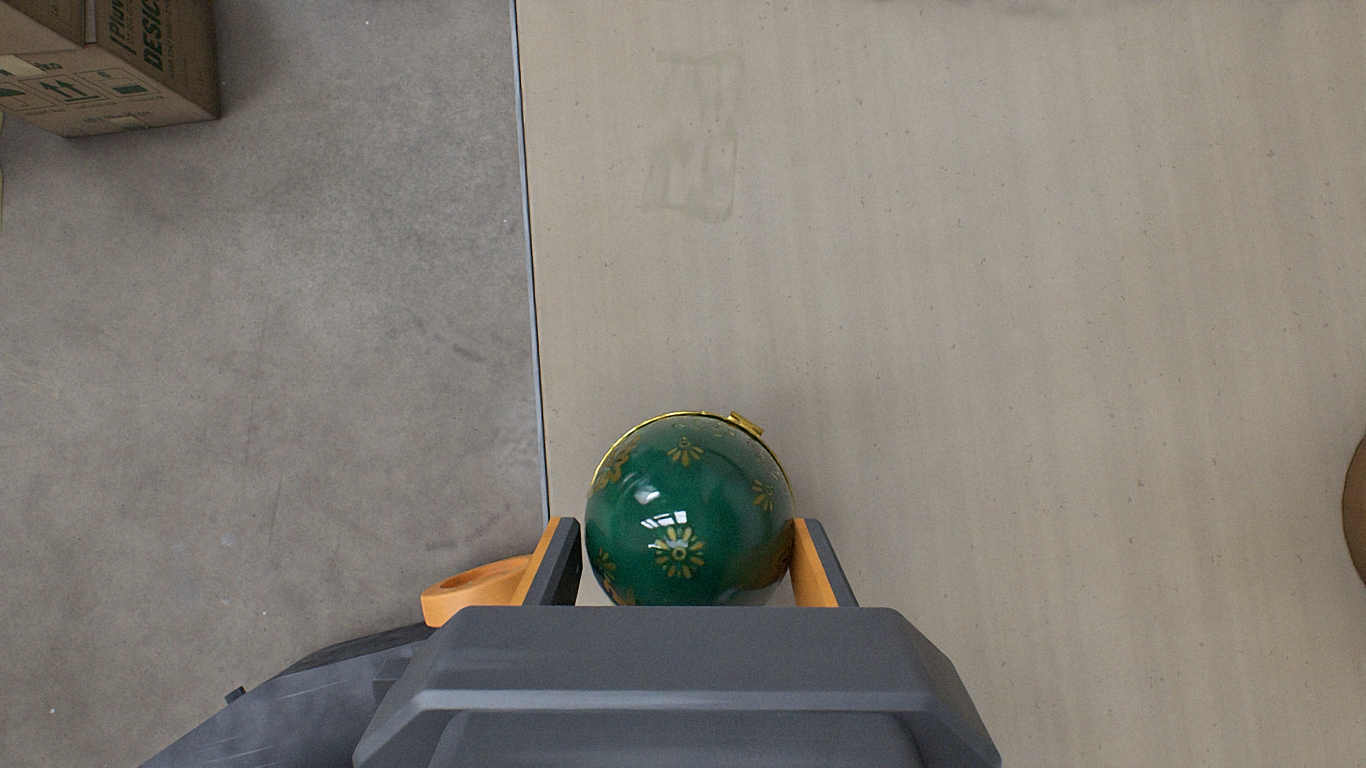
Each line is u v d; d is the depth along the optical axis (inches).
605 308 11.23
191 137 46.81
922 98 11.45
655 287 11.24
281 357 45.28
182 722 43.23
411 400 44.85
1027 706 10.53
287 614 43.71
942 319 11.10
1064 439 10.89
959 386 11.00
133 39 39.88
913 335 11.09
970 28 11.55
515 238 45.73
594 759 3.93
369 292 45.58
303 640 43.55
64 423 45.15
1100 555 10.72
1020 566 10.72
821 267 11.22
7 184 46.76
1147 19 11.50
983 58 11.50
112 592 44.06
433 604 36.43
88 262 46.14
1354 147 11.23
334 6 47.51
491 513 44.08
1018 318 11.08
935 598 10.70
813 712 4.27
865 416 10.98
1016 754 10.47
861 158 11.38
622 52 11.63
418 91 46.82
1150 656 10.56
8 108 42.32
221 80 47.15
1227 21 11.47
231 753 36.51
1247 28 11.46
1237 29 11.46
